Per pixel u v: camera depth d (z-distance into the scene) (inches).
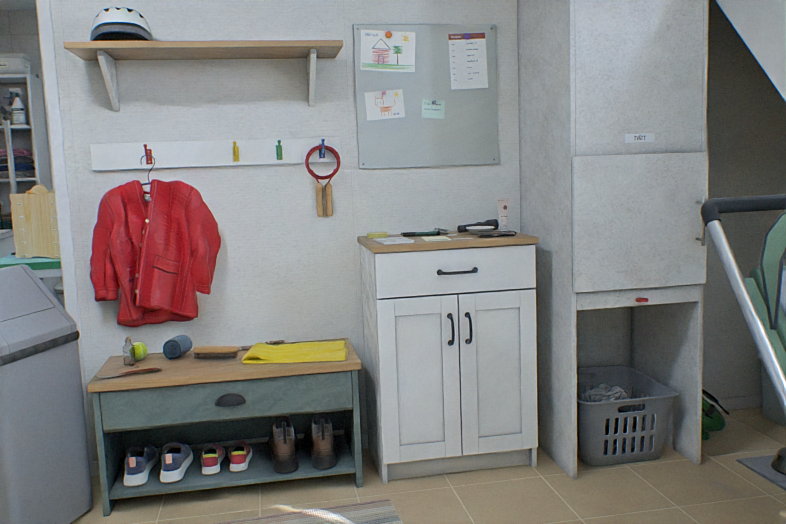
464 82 111.76
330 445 101.73
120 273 101.94
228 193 107.96
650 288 100.54
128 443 108.95
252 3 105.41
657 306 113.03
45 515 89.13
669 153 97.83
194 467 103.76
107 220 101.72
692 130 98.88
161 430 109.60
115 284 102.75
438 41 110.32
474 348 101.80
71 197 104.11
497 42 112.52
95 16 101.88
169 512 96.48
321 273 111.85
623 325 121.42
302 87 108.07
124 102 103.88
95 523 94.18
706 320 124.71
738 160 122.24
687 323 105.23
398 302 99.06
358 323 113.83
